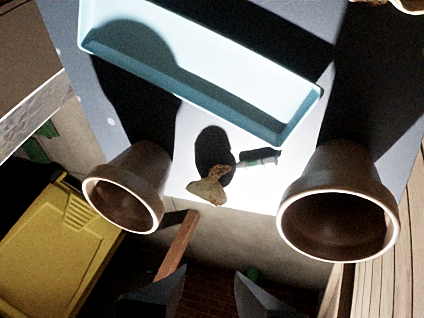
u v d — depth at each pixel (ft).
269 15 0.852
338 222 1.055
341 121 0.997
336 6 0.761
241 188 1.422
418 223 1.437
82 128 7.207
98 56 1.105
